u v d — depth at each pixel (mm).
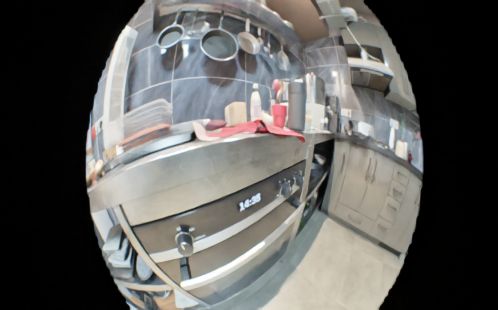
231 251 232
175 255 129
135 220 70
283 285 477
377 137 539
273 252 521
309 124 440
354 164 630
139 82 210
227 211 197
